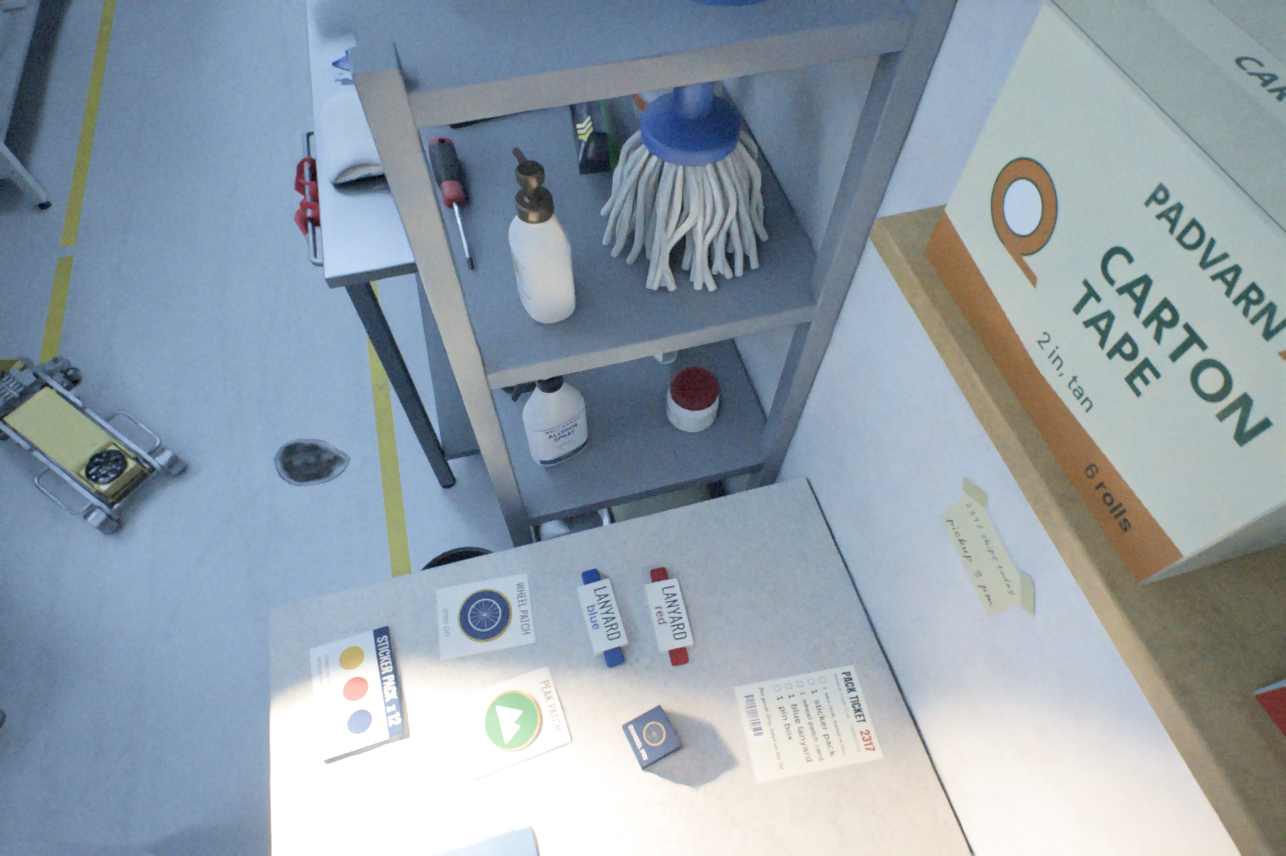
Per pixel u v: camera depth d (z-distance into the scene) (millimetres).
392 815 811
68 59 3009
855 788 828
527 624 920
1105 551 341
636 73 514
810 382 940
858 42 540
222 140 2756
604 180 907
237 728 1691
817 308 808
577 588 934
